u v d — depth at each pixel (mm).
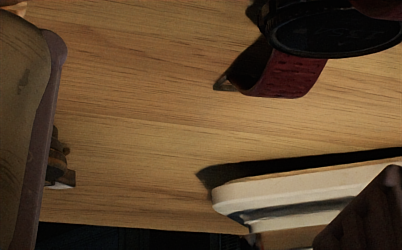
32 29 87
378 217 101
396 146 534
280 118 472
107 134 498
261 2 325
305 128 492
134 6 327
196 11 332
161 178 610
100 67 390
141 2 323
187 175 602
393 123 485
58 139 507
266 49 372
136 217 758
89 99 435
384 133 505
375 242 100
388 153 551
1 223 72
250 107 452
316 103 447
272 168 586
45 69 85
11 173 75
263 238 549
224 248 3765
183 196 672
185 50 372
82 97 432
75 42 361
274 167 583
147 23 343
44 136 81
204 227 814
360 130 498
